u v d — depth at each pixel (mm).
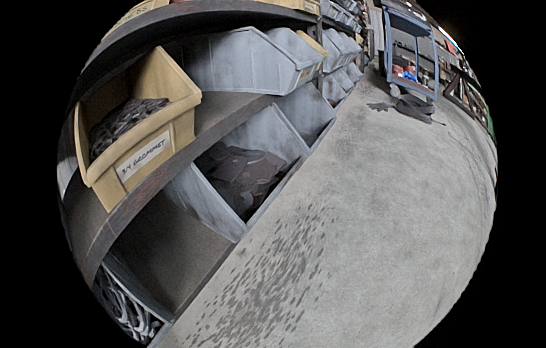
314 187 538
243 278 349
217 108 275
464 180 494
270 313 287
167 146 169
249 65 290
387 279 310
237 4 167
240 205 345
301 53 354
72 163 205
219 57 301
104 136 133
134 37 141
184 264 308
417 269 303
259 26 716
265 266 371
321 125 589
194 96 156
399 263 332
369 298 285
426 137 755
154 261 302
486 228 219
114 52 135
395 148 673
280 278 347
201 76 347
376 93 1240
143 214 397
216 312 283
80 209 117
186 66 345
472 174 512
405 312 223
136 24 69
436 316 134
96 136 146
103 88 193
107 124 175
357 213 460
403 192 497
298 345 224
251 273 358
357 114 908
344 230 426
